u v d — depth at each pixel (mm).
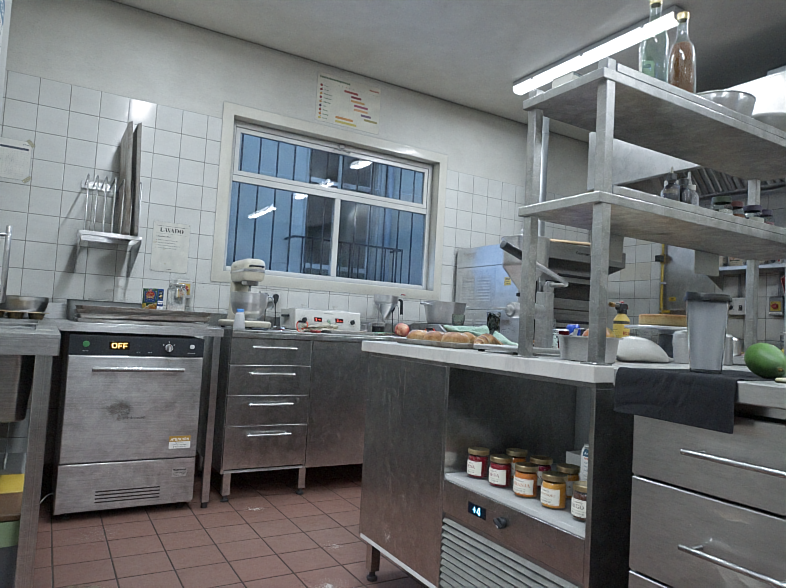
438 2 3230
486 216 4790
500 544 1605
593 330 1388
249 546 2487
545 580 1451
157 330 2836
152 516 2786
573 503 1444
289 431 3214
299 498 3200
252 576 2200
